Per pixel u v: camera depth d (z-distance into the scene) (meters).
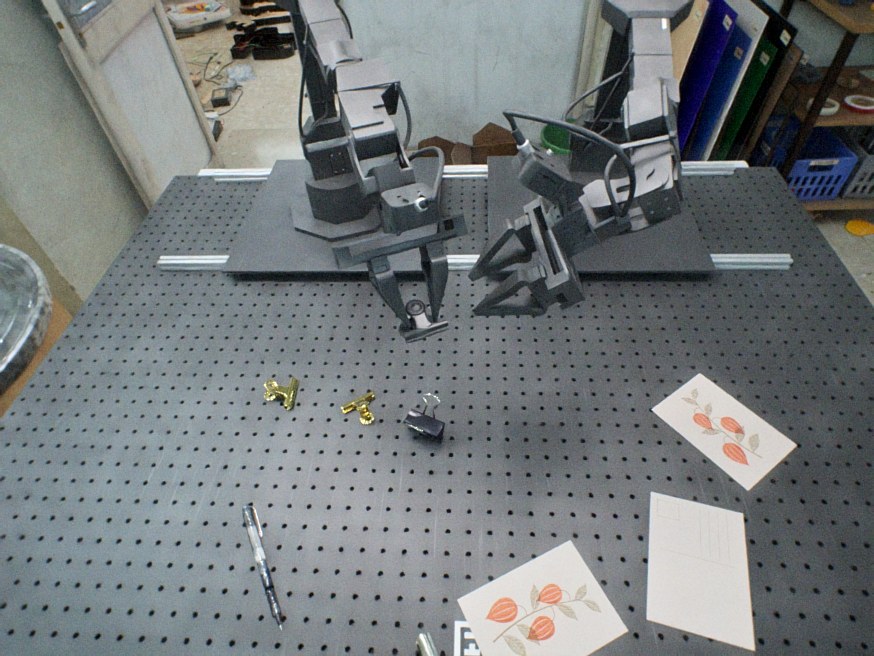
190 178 1.201
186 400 0.779
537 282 0.511
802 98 2.101
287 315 0.888
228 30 4.503
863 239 2.293
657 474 0.665
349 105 0.561
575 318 0.852
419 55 2.515
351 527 0.638
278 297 0.919
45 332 0.916
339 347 0.834
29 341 0.869
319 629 0.565
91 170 2.045
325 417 0.747
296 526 0.642
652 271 0.883
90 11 1.867
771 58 1.885
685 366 0.777
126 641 0.566
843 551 0.593
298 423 0.742
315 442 0.720
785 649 0.532
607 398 0.746
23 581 0.614
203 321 0.888
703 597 0.567
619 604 0.567
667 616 0.557
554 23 2.392
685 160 2.139
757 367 0.769
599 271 0.889
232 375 0.806
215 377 0.805
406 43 2.477
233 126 3.298
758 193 1.058
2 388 0.830
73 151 1.952
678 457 0.680
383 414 0.746
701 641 0.541
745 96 2.037
